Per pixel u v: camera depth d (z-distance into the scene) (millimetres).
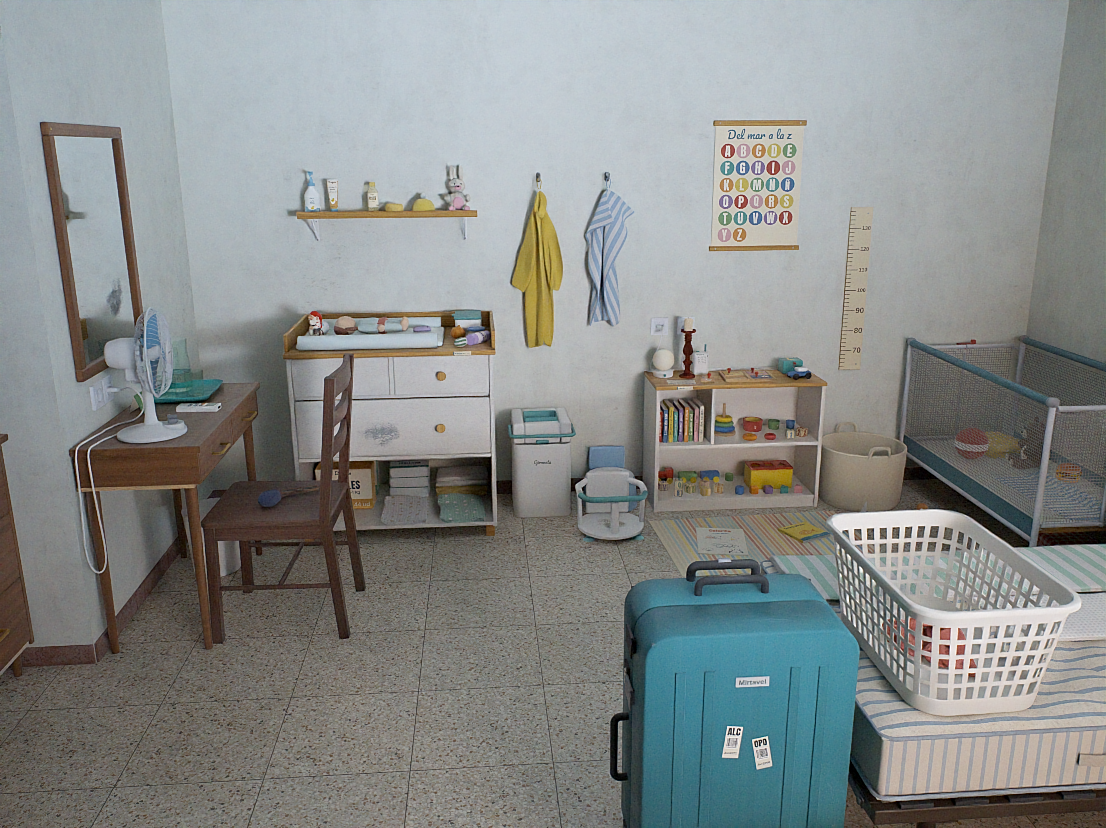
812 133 4375
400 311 4437
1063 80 4369
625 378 4613
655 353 4463
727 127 4328
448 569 3859
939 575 2660
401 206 4213
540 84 4220
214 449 3235
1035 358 4648
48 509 3015
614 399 4637
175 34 4045
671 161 4356
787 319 4601
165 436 3078
